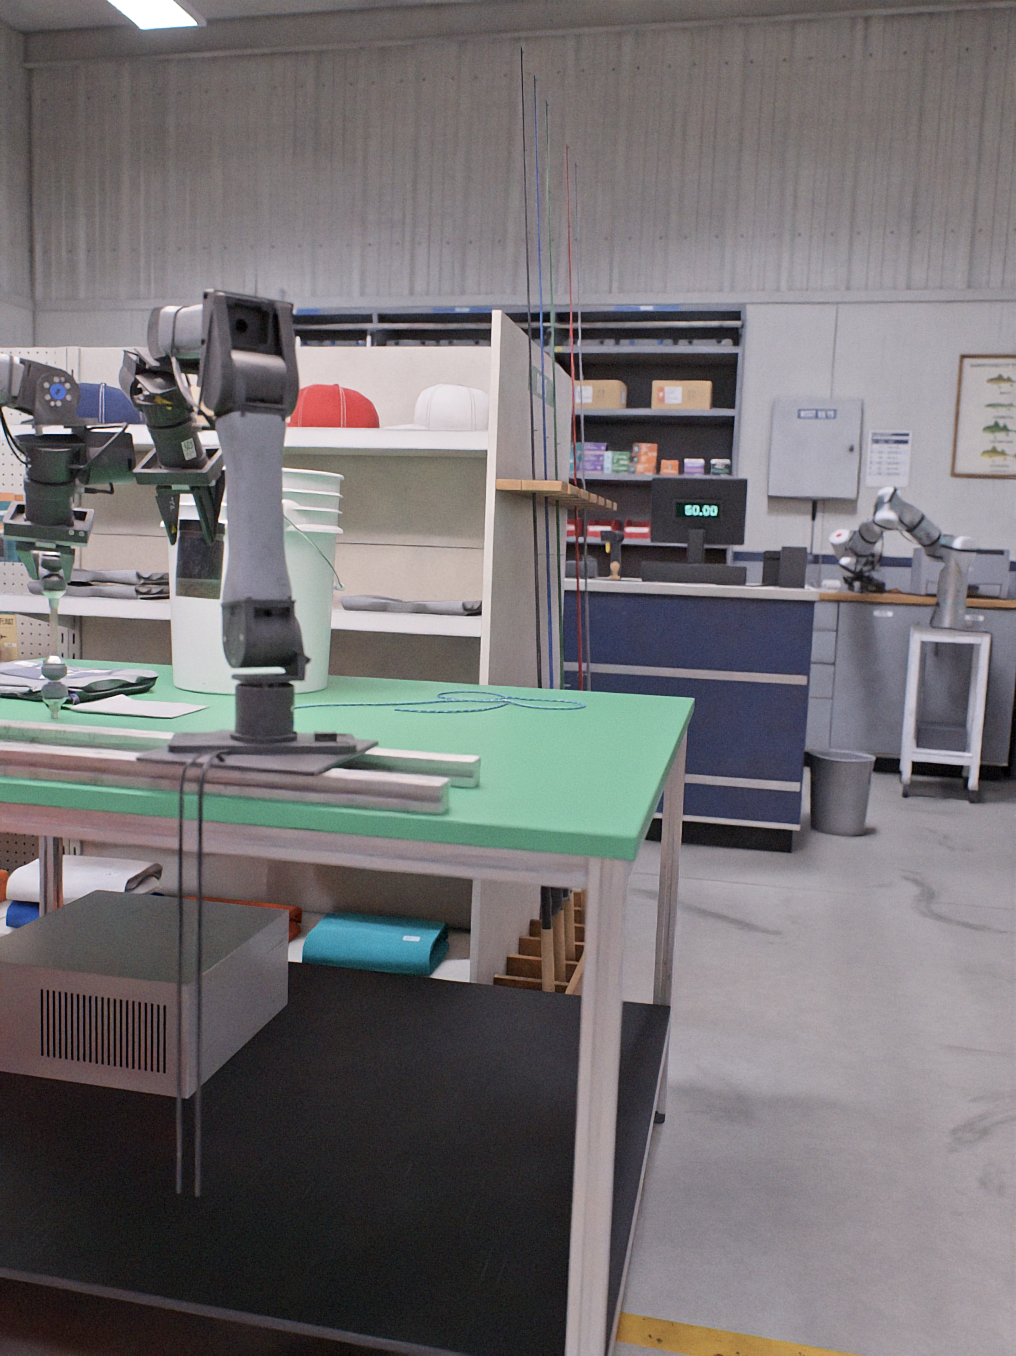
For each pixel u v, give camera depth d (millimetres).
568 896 2417
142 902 1991
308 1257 1291
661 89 6154
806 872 3828
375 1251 1306
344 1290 1236
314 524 1856
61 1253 1281
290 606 1166
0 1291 1556
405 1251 1309
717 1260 1686
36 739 1292
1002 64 5773
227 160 6733
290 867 2784
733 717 4019
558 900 2408
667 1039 2002
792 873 3809
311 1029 1900
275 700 1143
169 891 2864
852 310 6042
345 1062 1783
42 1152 1490
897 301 5979
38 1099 1629
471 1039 1884
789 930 3216
